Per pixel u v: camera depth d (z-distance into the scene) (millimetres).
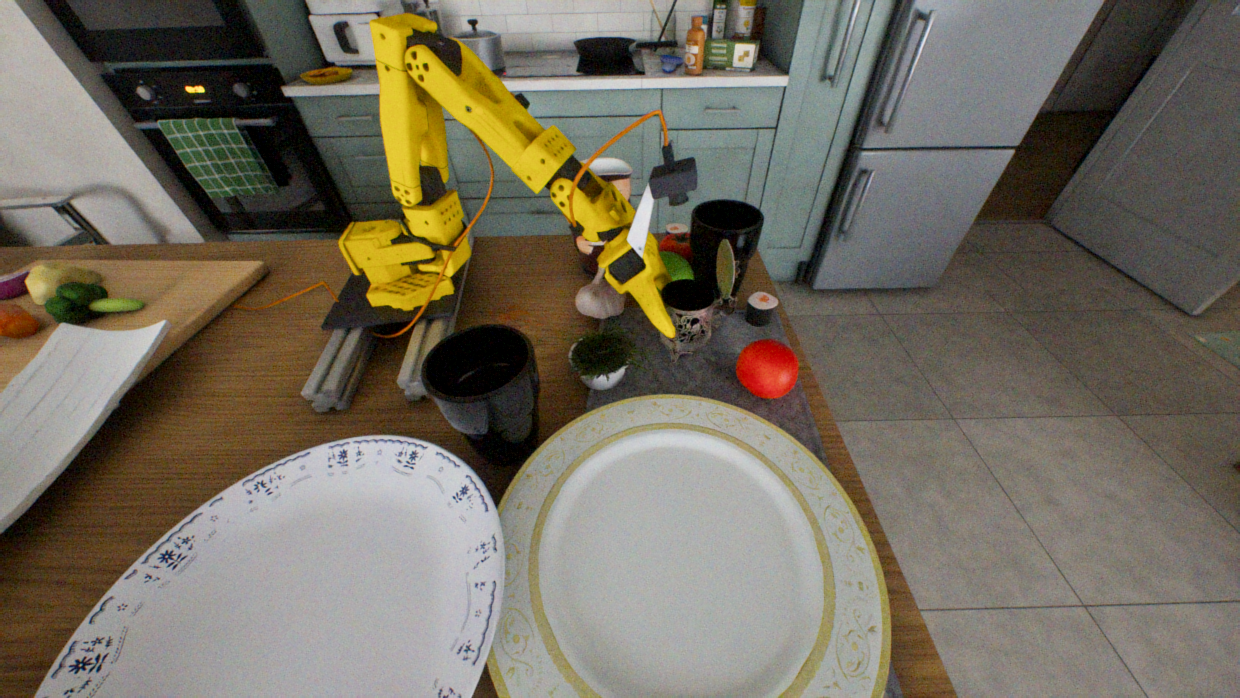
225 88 1431
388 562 289
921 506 1258
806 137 1597
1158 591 1080
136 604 264
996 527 1209
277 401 409
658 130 1567
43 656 260
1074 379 1616
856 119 1548
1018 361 1691
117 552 306
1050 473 1330
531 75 1475
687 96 1489
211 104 1465
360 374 427
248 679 243
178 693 239
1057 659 981
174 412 401
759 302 460
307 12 1560
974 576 1115
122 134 1464
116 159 1515
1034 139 3635
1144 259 2041
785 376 369
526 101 359
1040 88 1412
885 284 1977
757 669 241
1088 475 1322
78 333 419
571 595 270
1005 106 1450
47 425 368
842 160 1651
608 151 1623
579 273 565
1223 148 1763
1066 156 3333
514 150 336
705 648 248
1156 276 1995
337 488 327
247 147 1504
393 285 458
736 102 1504
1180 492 1276
